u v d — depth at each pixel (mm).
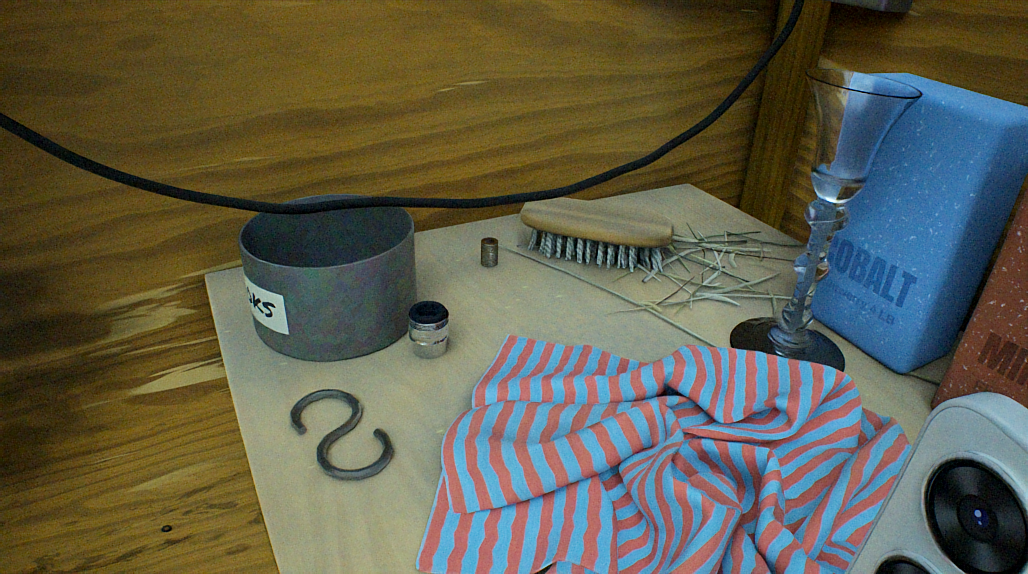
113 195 392
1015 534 83
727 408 317
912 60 416
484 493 277
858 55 452
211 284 433
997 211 331
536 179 555
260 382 346
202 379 484
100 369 438
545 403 313
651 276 468
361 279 347
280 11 392
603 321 417
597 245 481
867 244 377
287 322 352
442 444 298
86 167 307
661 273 473
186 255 435
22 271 382
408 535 265
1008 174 318
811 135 506
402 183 494
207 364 481
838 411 314
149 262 423
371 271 349
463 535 265
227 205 358
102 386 445
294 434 313
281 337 360
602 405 310
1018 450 83
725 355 338
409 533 266
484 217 547
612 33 523
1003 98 369
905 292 358
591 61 526
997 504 86
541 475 273
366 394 343
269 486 282
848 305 398
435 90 472
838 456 295
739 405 317
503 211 554
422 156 492
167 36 366
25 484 446
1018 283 289
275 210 367
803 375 313
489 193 538
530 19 481
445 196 519
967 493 91
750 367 338
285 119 427
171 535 536
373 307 360
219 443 519
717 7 563
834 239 398
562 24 497
